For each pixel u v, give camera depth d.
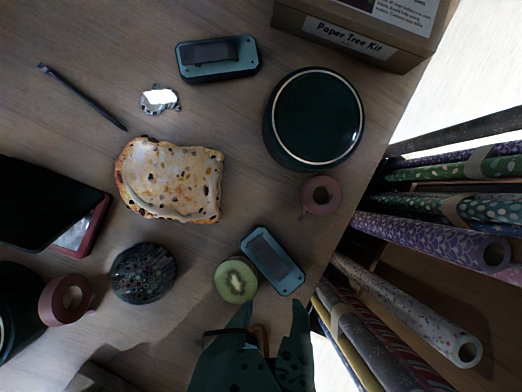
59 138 0.251
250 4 0.266
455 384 0.396
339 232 0.293
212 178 0.253
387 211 0.626
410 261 0.602
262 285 0.285
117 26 0.252
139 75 0.257
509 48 1.137
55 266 0.257
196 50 0.238
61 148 0.252
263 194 0.279
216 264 0.277
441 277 0.506
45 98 0.247
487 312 0.402
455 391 0.297
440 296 0.489
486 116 0.340
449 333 0.251
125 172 0.244
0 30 0.239
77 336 0.263
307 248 0.289
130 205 0.248
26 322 0.226
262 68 0.272
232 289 0.247
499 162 0.372
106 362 0.268
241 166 0.275
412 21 0.237
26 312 0.227
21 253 0.252
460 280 0.467
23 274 0.243
